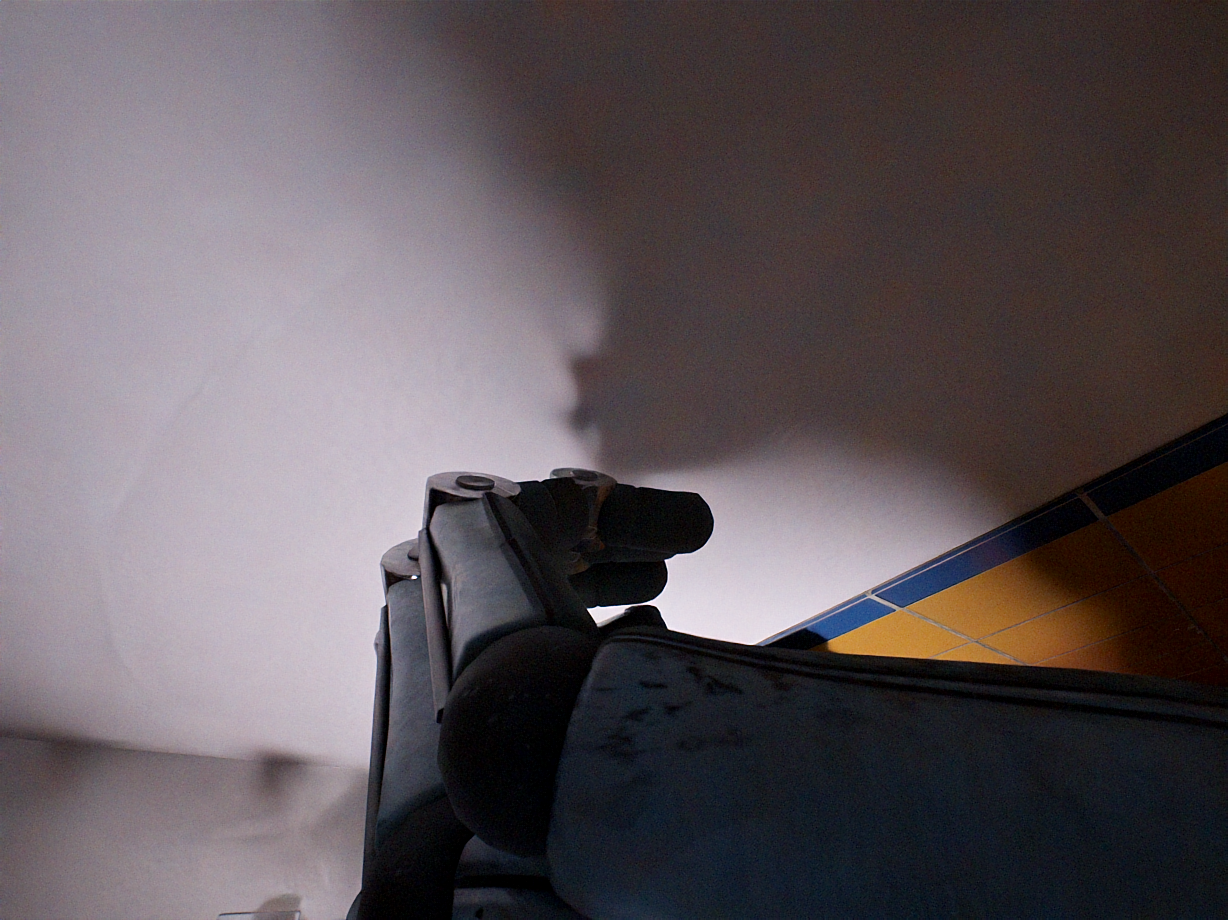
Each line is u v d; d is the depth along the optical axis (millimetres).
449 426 237
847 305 205
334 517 281
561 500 91
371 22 130
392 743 59
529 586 50
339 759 648
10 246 163
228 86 137
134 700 456
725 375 227
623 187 166
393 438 240
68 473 240
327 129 147
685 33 137
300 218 165
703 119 153
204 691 451
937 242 188
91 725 497
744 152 161
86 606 331
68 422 218
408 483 265
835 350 222
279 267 176
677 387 231
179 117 142
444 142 152
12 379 200
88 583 311
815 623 426
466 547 63
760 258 188
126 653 385
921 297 205
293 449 240
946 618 447
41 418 215
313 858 608
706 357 219
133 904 500
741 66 144
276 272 177
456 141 152
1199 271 205
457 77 141
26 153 144
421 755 55
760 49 141
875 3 135
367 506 276
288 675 437
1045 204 180
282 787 628
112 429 223
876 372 233
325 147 150
